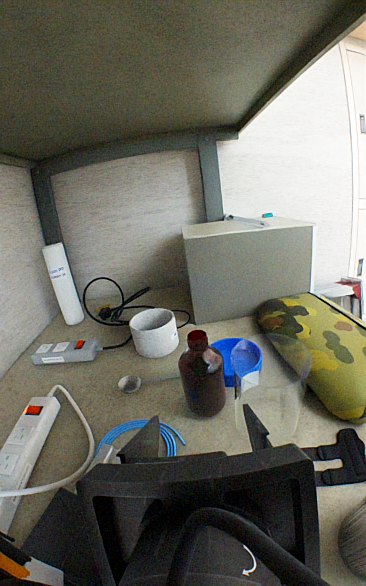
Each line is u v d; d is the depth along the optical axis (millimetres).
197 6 162
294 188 787
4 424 293
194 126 633
